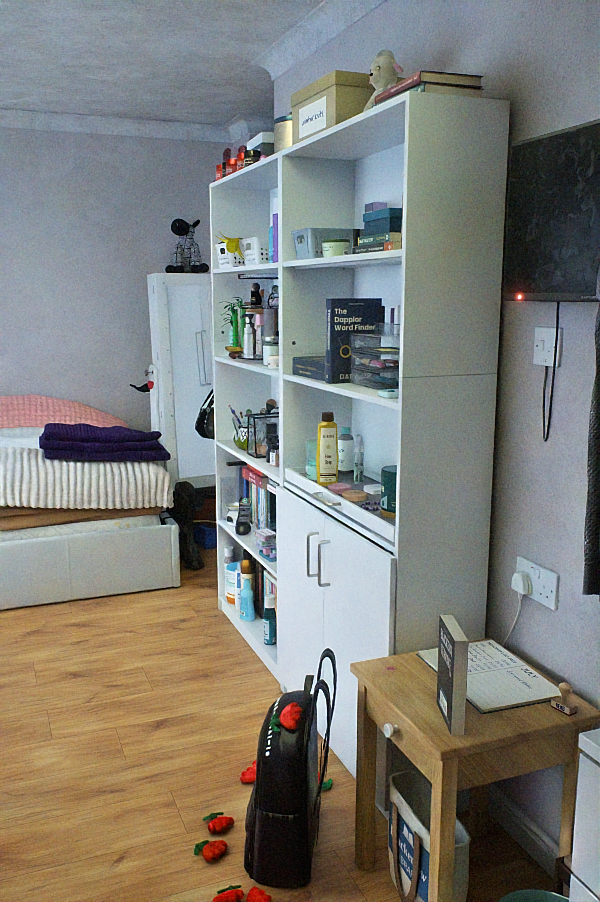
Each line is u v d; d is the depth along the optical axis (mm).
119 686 2844
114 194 4363
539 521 1864
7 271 4236
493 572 2051
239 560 3516
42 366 4386
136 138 4352
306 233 2355
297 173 2477
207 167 4518
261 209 3272
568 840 1706
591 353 1667
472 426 1942
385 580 1959
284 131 2530
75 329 4414
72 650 3133
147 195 4427
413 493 1915
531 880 1900
